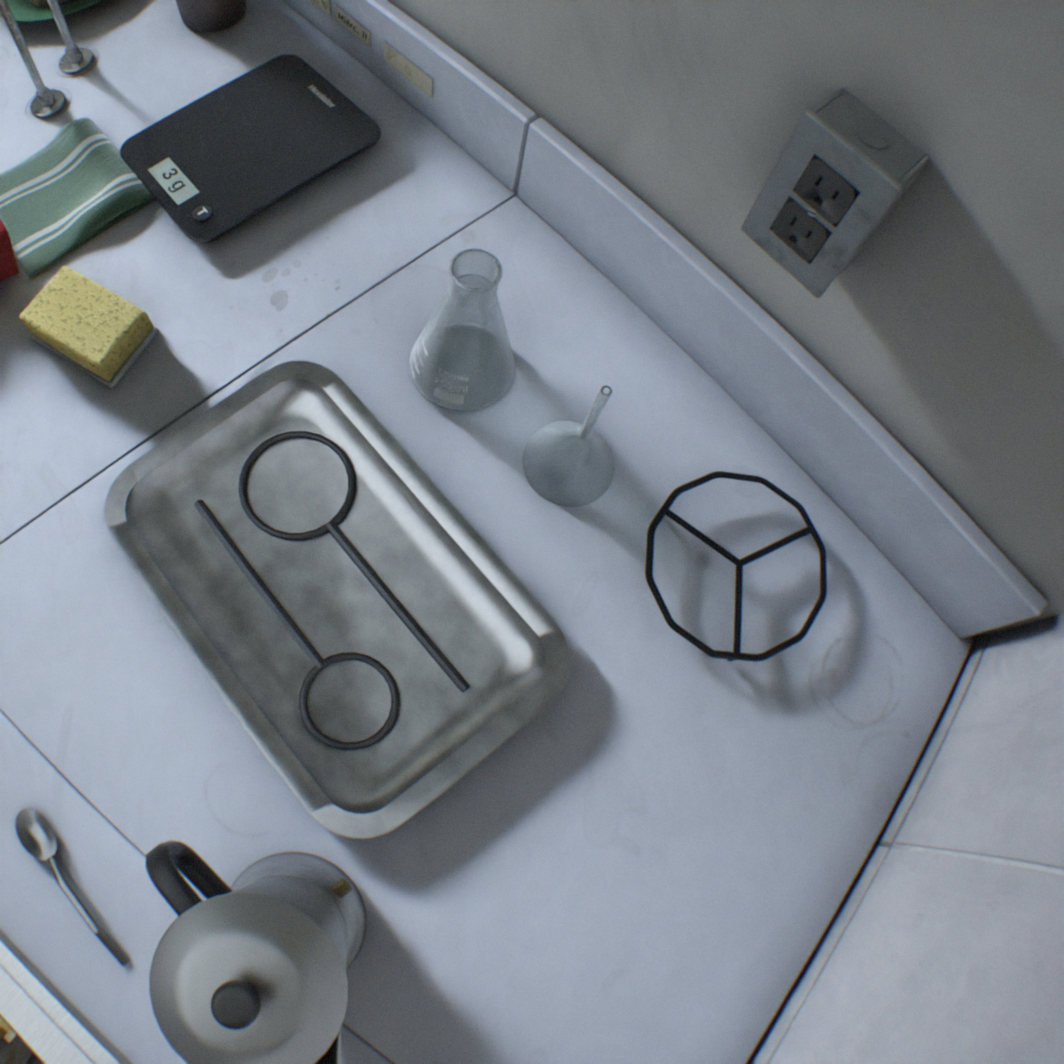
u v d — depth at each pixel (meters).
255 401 0.650
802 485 0.635
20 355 0.692
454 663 0.576
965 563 0.525
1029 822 0.387
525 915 0.501
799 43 0.424
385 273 0.724
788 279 0.554
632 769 0.544
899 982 0.393
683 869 0.511
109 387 0.675
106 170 0.764
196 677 0.575
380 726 0.557
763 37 0.443
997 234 0.386
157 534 0.615
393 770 0.542
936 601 0.575
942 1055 0.337
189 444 0.633
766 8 0.427
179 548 0.613
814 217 0.447
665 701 0.564
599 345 0.692
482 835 0.526
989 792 0.437
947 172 0.392
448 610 0.593
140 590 0.603
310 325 0.702
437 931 0.497
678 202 0.605
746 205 0.546
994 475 0.480
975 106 0.355
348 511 0.626
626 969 0.482
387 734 0.554
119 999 0.473
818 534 0.596
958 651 0.569
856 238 0.428
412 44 0.736
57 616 0.593
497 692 0.563
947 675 0.562
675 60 0.515
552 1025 0.467
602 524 0.624
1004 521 0.492
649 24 0.513
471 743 0.536
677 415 0.663
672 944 0.488
